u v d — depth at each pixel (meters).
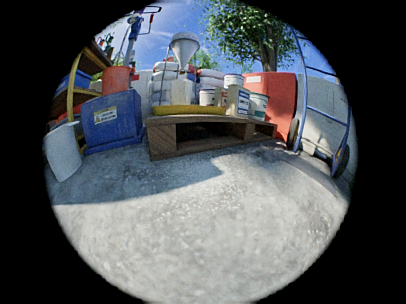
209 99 0.670
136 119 0.436
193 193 0.193
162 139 0.281
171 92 0.458
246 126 0.440
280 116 0.670
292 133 0.403
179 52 0.329
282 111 0.654
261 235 0.098
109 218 0.097
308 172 0.234
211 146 0.388
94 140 0.313
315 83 0.221
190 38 0.254
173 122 0.277
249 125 0.448
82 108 0.193
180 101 0.474
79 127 0.295
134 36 0.238
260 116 0.559
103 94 0.297
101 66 0.284
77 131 0.277
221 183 0.223
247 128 0.449
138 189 0.183
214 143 0.413
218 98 0.568
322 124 0.301
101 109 0.280
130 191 0.173
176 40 0.261
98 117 0.286
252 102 0.537
